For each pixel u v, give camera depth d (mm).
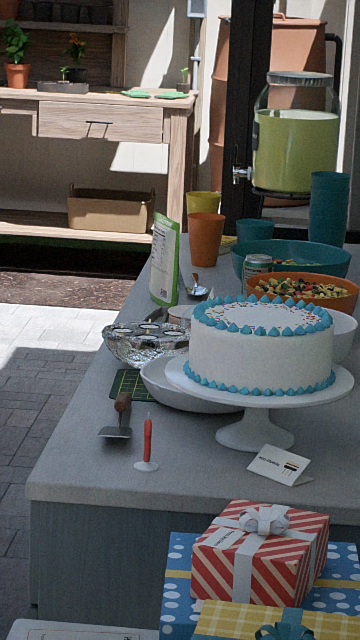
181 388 2213
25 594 3785
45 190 7825
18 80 7118
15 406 5259
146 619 2159
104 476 2137
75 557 2144
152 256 3149
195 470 2178
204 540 1779
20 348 5984
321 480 2163
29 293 6870
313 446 2306
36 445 4875
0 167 7816
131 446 2267
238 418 2422
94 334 6242
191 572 1773
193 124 7425
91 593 2157
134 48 7590
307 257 3362
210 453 2253
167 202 7020
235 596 1760
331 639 1564
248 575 1747
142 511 2116
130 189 7780
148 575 2141
